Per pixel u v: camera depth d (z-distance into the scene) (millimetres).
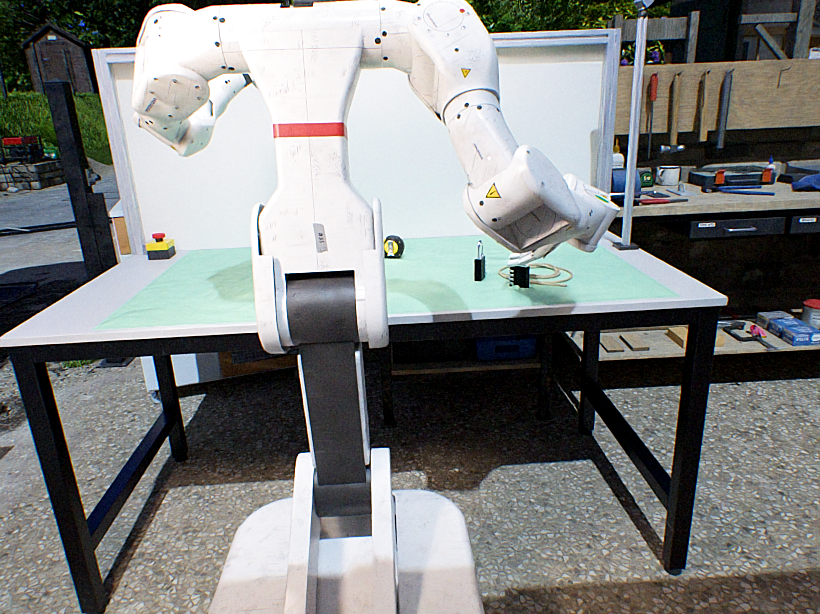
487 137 869
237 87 1380
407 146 1989
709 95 2579
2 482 2180
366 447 1164
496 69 893
